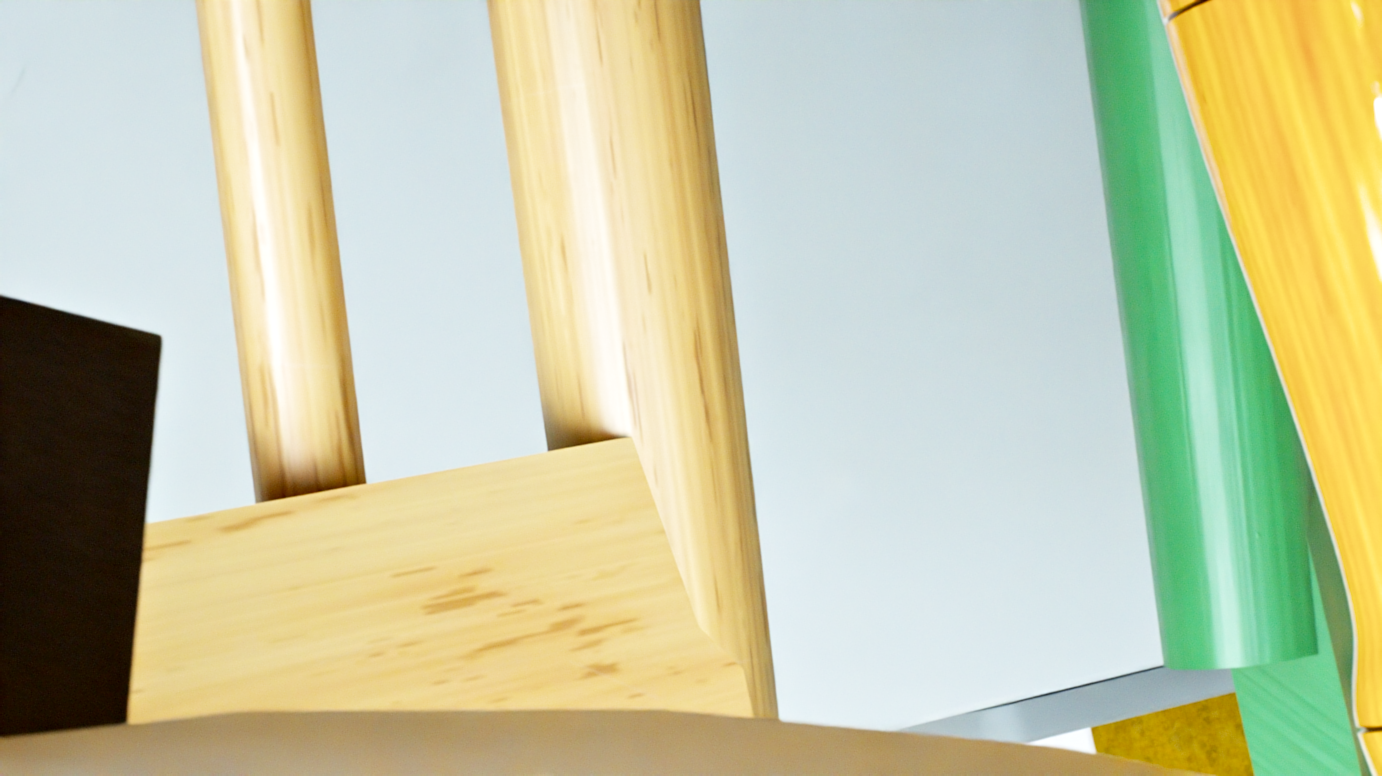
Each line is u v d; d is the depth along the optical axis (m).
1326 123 0.339
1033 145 0.954
